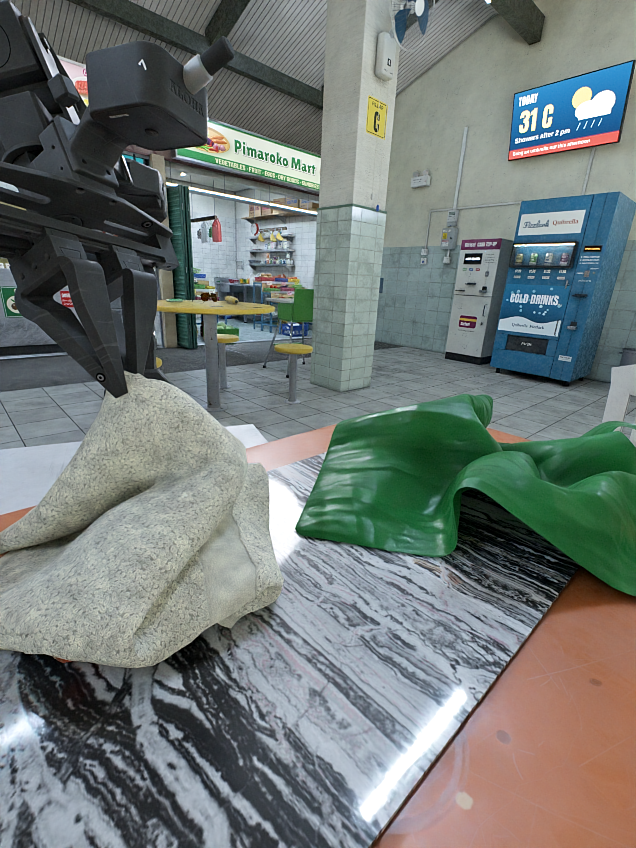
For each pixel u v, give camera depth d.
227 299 2.927
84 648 0.172
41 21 3.914
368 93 2.938
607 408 0.844
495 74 4.847
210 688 0.187
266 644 0.211
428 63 5.314
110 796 0.147
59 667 0.193
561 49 4.341
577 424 3.078
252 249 8.775
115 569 0.190
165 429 0.251
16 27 0.230
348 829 0.141
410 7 2.682
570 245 3.981
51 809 0.142
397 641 0.217
